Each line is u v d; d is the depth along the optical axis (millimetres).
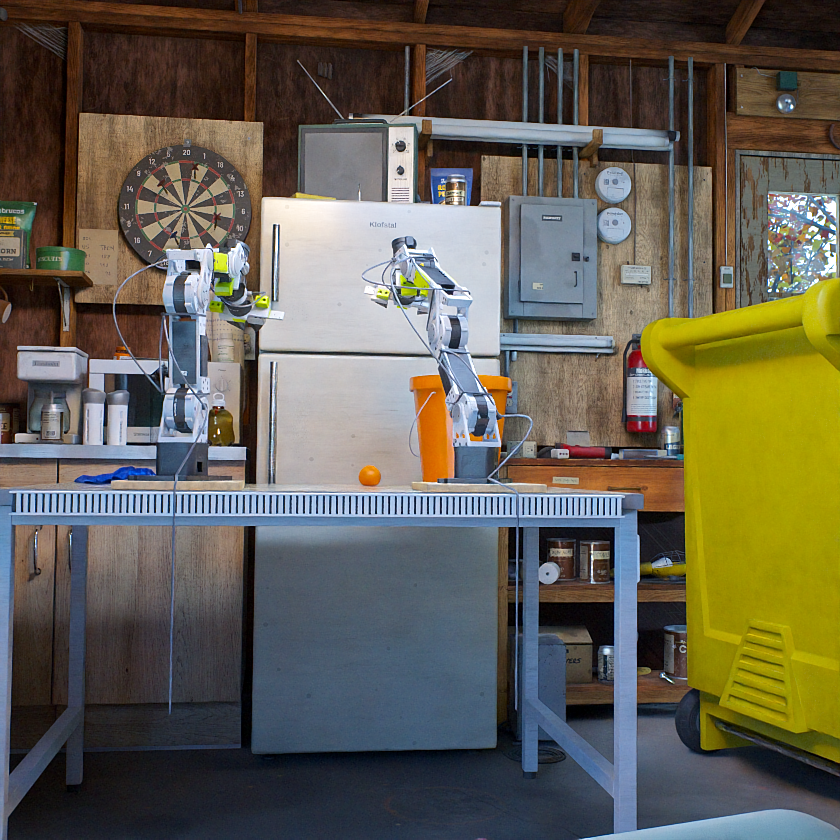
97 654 3135
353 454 3091
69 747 2789
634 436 3959
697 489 3196
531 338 3857
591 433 3937
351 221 3119
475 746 3103
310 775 2962
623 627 2163
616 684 2177
